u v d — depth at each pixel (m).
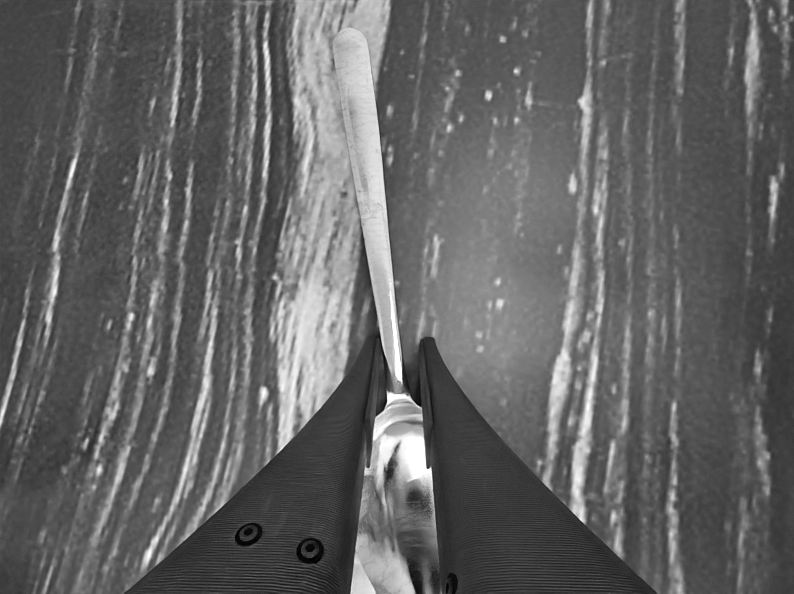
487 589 0.051
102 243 0.144
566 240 0.134
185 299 0.140
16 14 0.156
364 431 0.086
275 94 0.146
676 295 0.130
